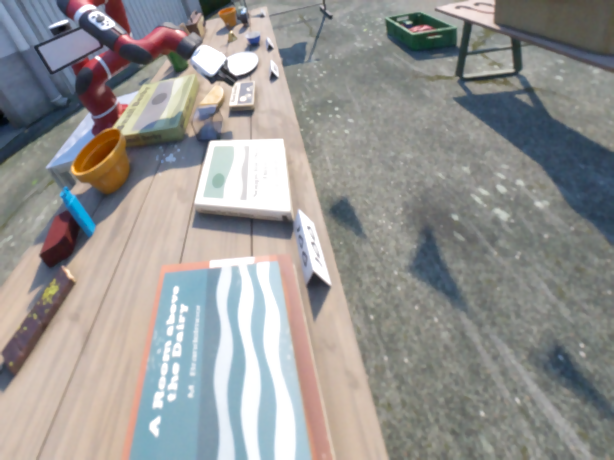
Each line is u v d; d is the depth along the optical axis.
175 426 0.213
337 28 2.402
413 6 2.329
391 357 0.587
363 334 0.631
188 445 0.202
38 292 0.417
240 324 0.258
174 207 0.486
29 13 2.699
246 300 0.274
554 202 0.751
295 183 0.454
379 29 2.117
